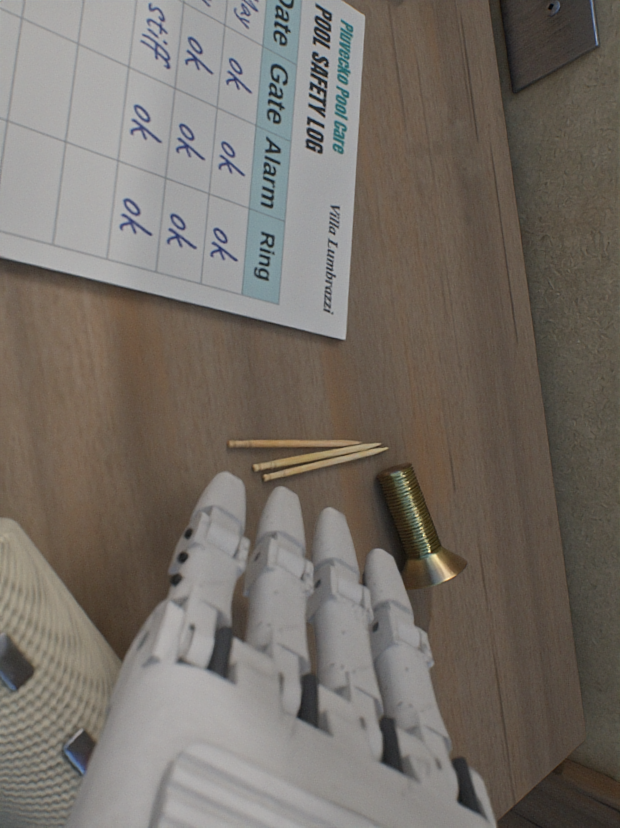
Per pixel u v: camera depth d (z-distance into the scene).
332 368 0.243
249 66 0.223
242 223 0.218
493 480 0.302
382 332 0.261
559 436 0.342
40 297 0.178
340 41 0.252
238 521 0.152
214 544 0.139
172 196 0.202
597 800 0.334
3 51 0.173
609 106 0.293
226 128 0.216
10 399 0.172
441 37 0.296
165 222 0.200
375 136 0.265
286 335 0.231
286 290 0.228
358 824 0.083
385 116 0.270
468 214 0.301
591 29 0.291
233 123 0.218
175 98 0.205
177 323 0.204
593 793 0.336
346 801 0.089
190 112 0.208
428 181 0.284
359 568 0.246
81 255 0.183
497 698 0.294
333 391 0.243
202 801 0.071
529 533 0.317
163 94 0.202
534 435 0.325
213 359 0.211
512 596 0.306
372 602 0.173
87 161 0.185
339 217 0.246
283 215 0.229
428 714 0.135
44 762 0.130
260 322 0.224
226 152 0.215
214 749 0.077
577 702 0.336
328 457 0.240
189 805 0.069
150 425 0.196
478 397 0.298
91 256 0.185
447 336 0.287
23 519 0.172
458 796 0.120
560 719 0.325
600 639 0.339
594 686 0.347
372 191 0.262
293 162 0.233
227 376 0.214
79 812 0.076
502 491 0.305
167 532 0.198
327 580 0.159
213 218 0.211
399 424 0.264
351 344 0.250
